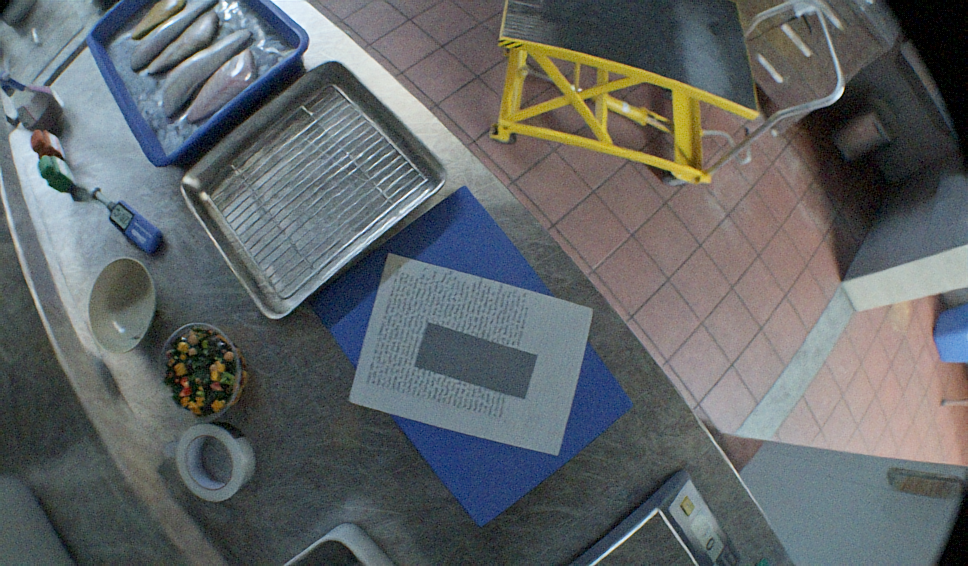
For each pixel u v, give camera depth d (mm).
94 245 715
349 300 695
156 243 702
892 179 1669
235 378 636
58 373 199
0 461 193
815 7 853
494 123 1685
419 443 676
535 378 685
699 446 691
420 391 682
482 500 669
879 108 1340
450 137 735
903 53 928
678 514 627
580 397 684
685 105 1595
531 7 1054
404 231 705
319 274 710
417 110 740
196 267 712
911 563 456
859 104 1450
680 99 1597
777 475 1094
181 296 707
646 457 690
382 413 693
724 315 1624
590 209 1656
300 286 692
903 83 1221
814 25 1077
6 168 224
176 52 710
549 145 1678
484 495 669
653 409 697
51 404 198
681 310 1624
